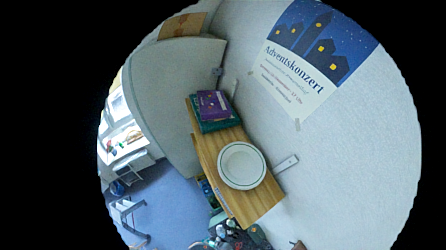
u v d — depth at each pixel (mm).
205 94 400
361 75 113
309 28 127
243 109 461
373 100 116
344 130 191
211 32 431
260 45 255
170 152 807
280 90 283
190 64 348
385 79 70
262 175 384
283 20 150
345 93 159
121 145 670
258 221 873
